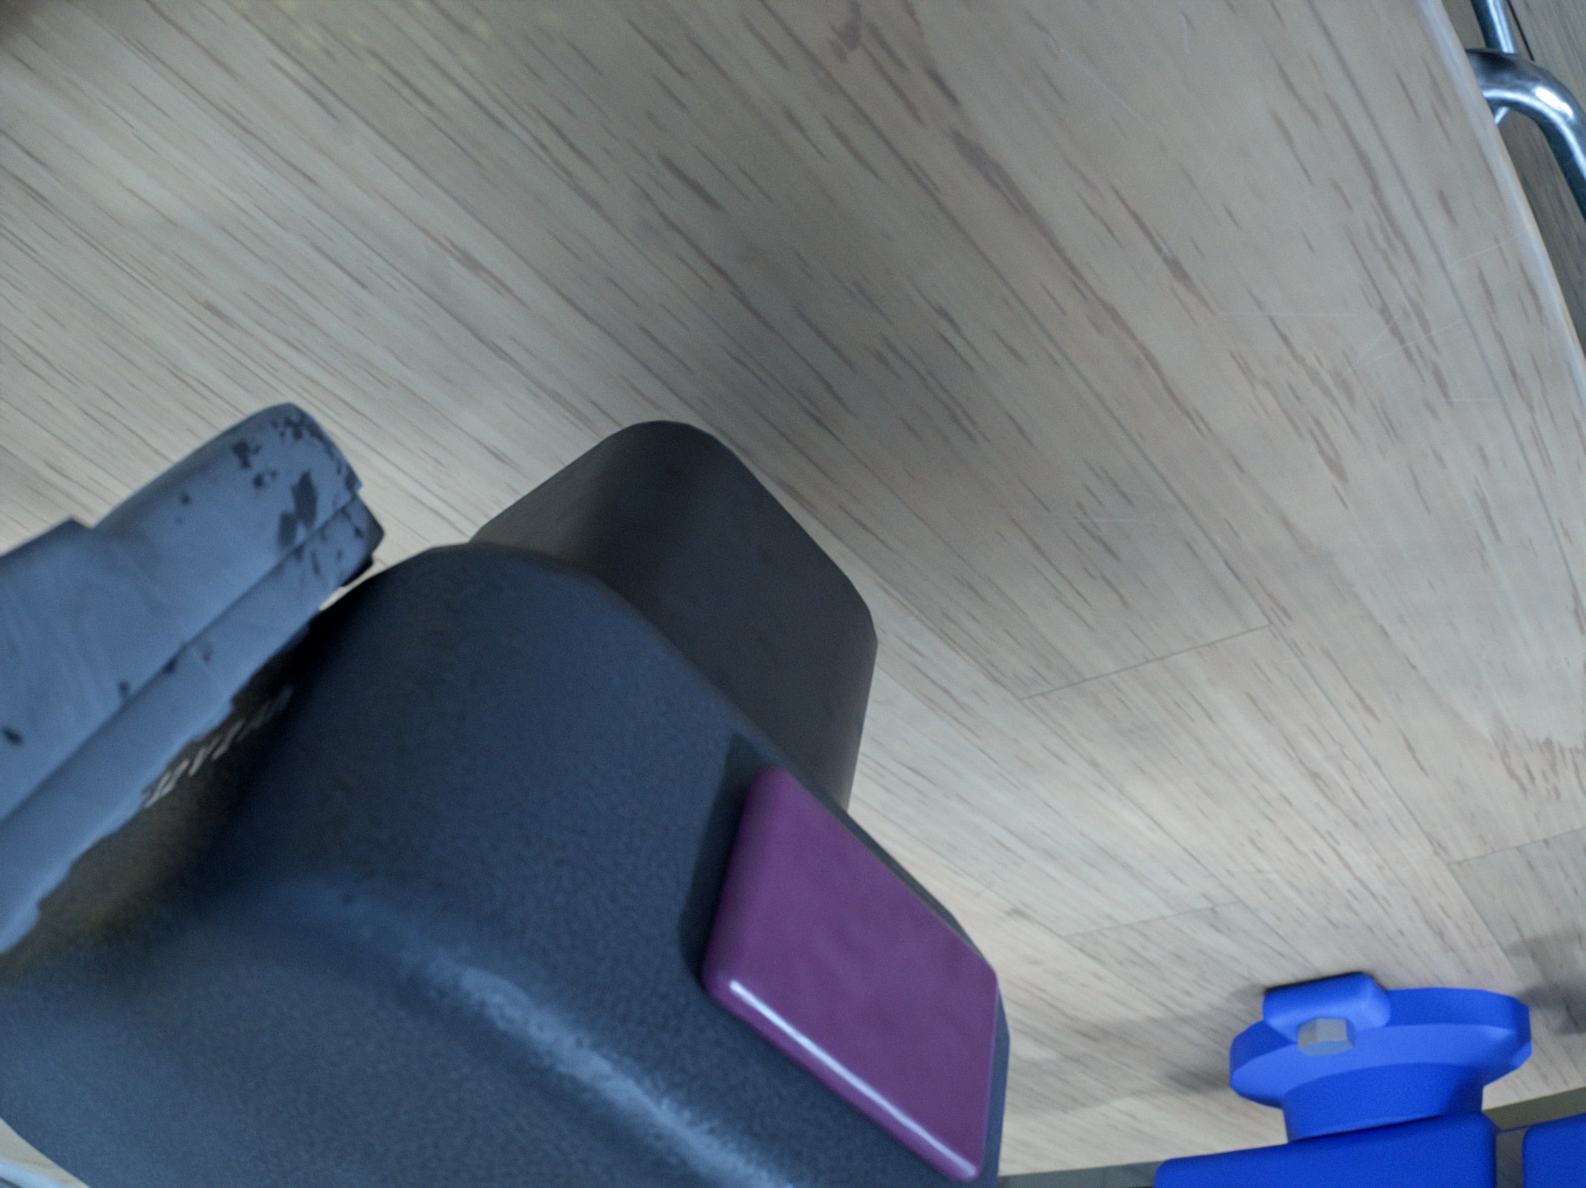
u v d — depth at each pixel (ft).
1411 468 0.547
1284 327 0.495
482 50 0.438
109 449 0.643
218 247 0.524
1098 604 0.652
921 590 0.660
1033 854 0.885
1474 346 0.487
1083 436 0.559
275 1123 0.229
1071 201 0.463
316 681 0.230
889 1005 0.248
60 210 0.512
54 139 0.481
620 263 0.511
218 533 0.215
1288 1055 1.087
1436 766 0.743
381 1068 0.205
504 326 0.546
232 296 0.546
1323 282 0.475
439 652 0.229
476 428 0.600
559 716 0.228
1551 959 0.975
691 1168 0.212
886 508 0.612
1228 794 0.793
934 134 0.447
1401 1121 1.040
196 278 0.539
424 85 0.452
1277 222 0.456
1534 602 0.609
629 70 0.440
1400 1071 1.044
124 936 0.211
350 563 0.244
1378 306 0.479
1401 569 0.602
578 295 0.527
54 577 0.181
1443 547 0.585
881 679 0.729
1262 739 0.737
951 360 0.533
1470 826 0.799
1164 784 0.790
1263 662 0.676
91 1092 0.244
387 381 0.580
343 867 0.192
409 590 0.244
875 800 0.845
